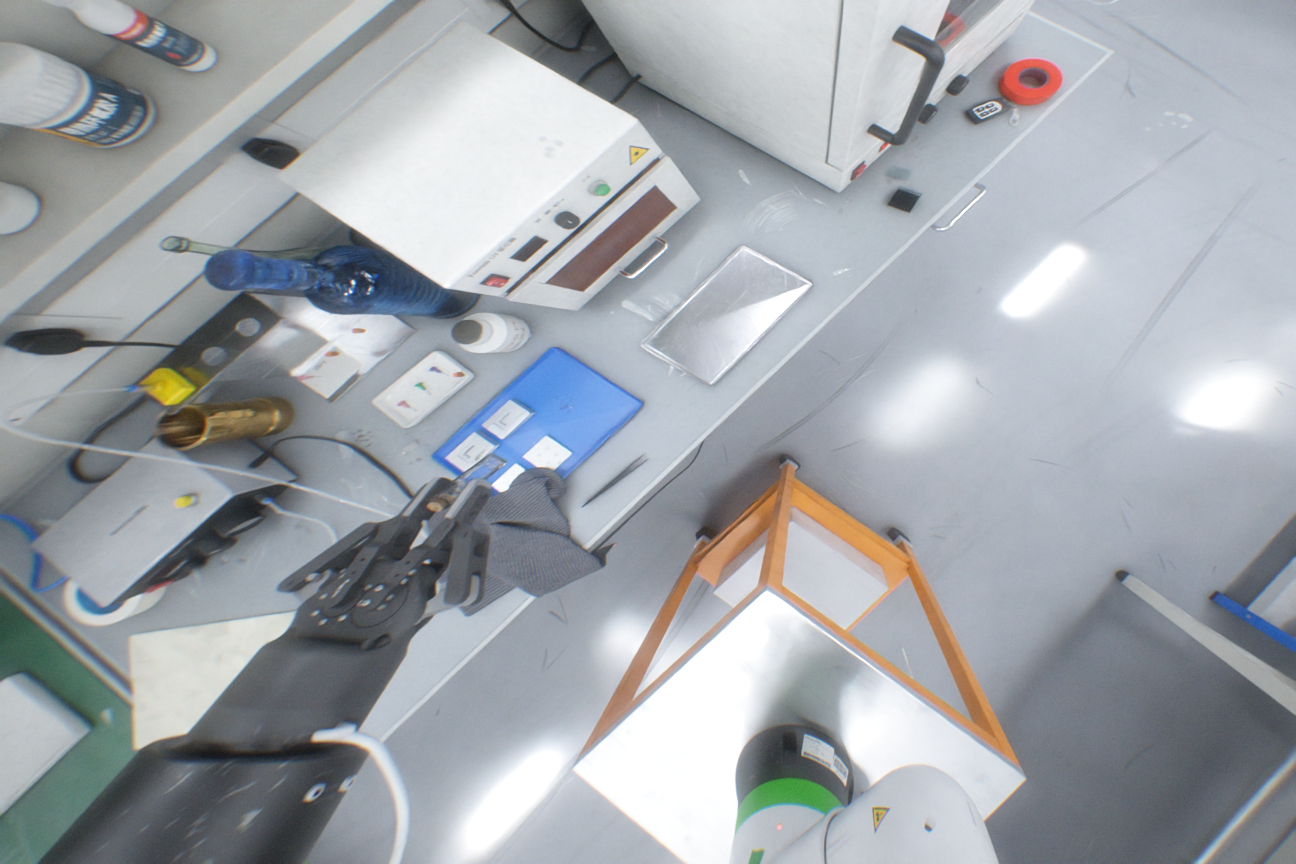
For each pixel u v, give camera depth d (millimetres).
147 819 189
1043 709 1249
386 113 436
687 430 612
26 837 581
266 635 600
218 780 201
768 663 605
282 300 541
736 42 416
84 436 653
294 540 617
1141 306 1385
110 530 551
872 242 636
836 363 1404
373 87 537
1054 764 1230
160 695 596
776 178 656
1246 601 1262
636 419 618
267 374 608
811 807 498
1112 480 1321
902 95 483
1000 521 1320
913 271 1432
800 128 509
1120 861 1193
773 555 720
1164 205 1424
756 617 614
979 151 647
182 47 378
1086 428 1344
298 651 245
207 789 198
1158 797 1208
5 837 582
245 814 199
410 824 1283
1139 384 1354
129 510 554
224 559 617
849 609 1012
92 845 183
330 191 428
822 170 589
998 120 652
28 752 592
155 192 396
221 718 223
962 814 405
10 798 585
